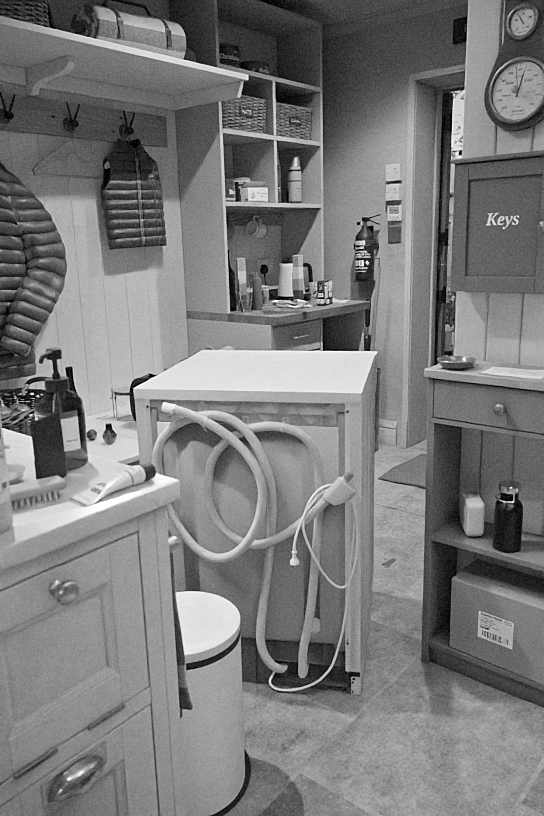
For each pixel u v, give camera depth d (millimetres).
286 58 3755
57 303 2943
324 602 1887
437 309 4263
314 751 1740
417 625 2280
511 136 1796
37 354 2902
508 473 1983
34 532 837
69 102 2865
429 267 4049
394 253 3949
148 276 3301
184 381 1914
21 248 2693
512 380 1720
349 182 4045
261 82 3405
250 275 3542
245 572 1913
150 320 3346
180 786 1115
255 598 1926
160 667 1044
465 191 1806
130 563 970
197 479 1872
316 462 1771
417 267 3939
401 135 3781
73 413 1040
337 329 3891
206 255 3350
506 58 1741
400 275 3952
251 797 1604
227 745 1533
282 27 3588
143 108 3154
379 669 2057
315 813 1556
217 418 1793
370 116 3877
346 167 4038
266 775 1667
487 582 1945
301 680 1980
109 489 941
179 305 3476
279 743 1770
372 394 2194
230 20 3450
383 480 3613
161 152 3264
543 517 1946
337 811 1560
